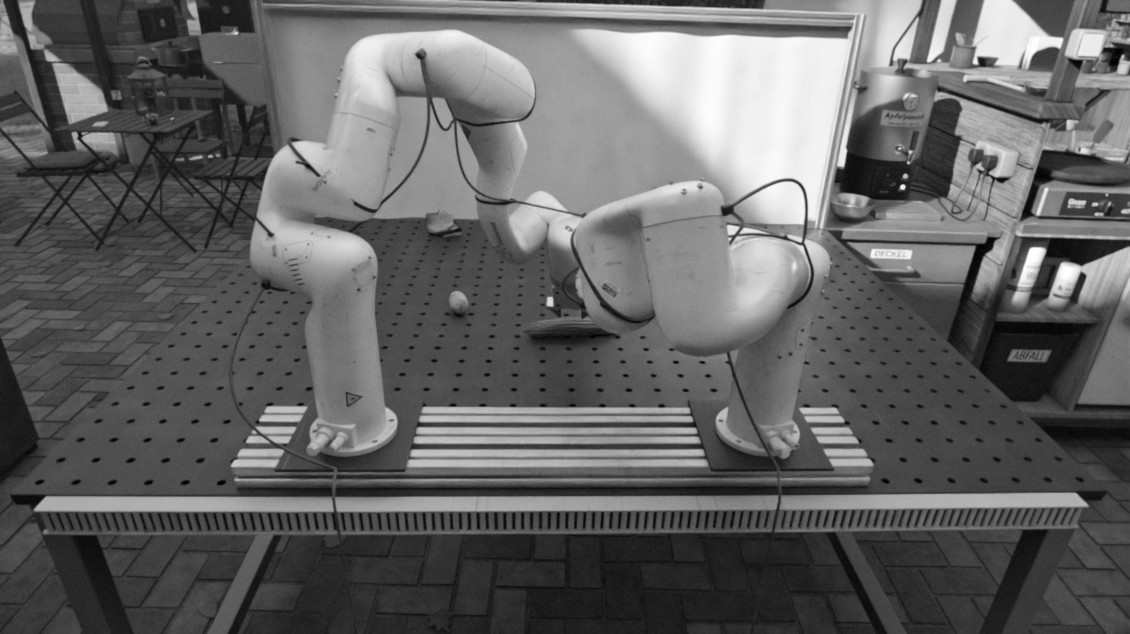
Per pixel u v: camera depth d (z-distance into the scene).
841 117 1.960
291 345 1.369
